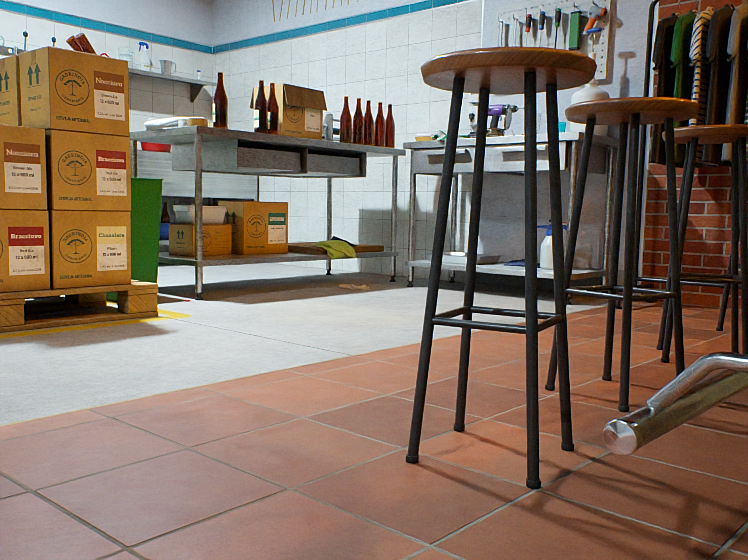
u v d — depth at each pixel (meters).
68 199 2.871
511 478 1.324
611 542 1.081
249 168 4.073
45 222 2.812
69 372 2.081
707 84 3.475
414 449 1.389
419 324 3.061
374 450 1.459
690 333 2.982
